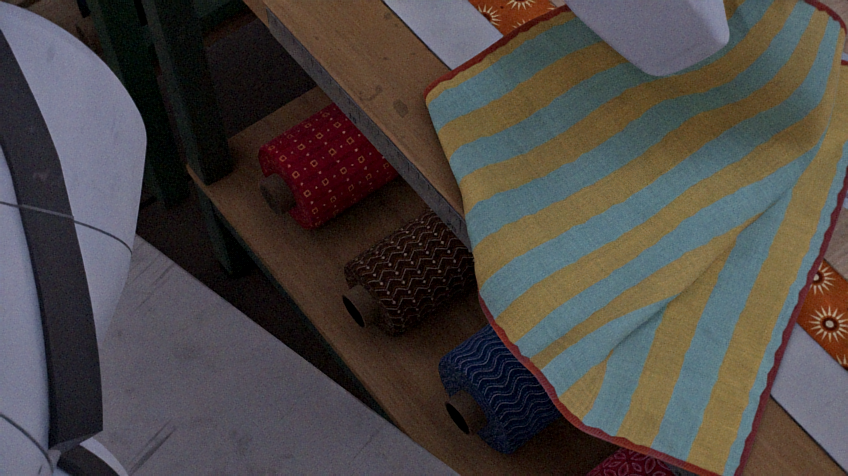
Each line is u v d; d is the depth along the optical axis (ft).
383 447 2.367
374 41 2.850
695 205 2.588
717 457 2.382
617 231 2.609
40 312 1.178
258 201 5.256
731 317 2.518
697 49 1.888
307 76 6.488
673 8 1.828
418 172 2.699
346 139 4.979
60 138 1.232
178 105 4.906
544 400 4.505
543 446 4.749
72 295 1.194
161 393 2.419
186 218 6.095
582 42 2.590
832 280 2.559
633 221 2.618
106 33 5.069
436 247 4.798
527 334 2.534
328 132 4.983
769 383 2.451
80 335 1.198
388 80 2.800
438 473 2.343
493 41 2.849
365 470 2.346
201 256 5.997
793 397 2.444
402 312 4.757
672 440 2.399
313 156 4.938
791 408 2.433
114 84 1.318
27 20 1.272
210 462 2.354
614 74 2.626
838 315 2.522
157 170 5.856
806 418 2.423
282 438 2.376
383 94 2.782
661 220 2.603
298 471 2.345
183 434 2.380
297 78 6.482
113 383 2.429
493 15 2.880
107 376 2.436
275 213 5.228
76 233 1.206
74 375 1.194
